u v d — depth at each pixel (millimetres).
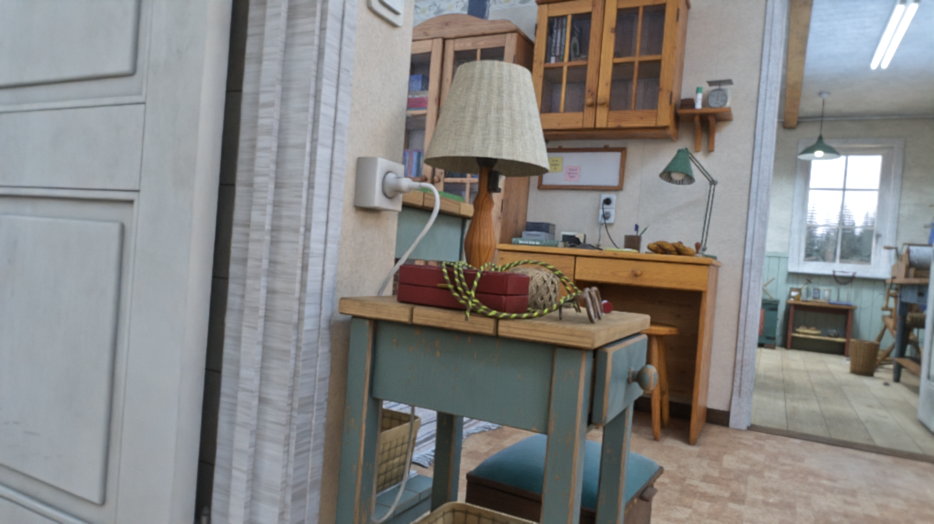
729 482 1998
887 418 3210
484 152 872
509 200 2986
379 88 903
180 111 806
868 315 6064
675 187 2885
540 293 813
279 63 788
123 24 872
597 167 3037
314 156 780
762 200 2706
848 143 6166
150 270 826
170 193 811
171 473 798
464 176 3170
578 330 646
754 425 2794
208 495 982
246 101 825
